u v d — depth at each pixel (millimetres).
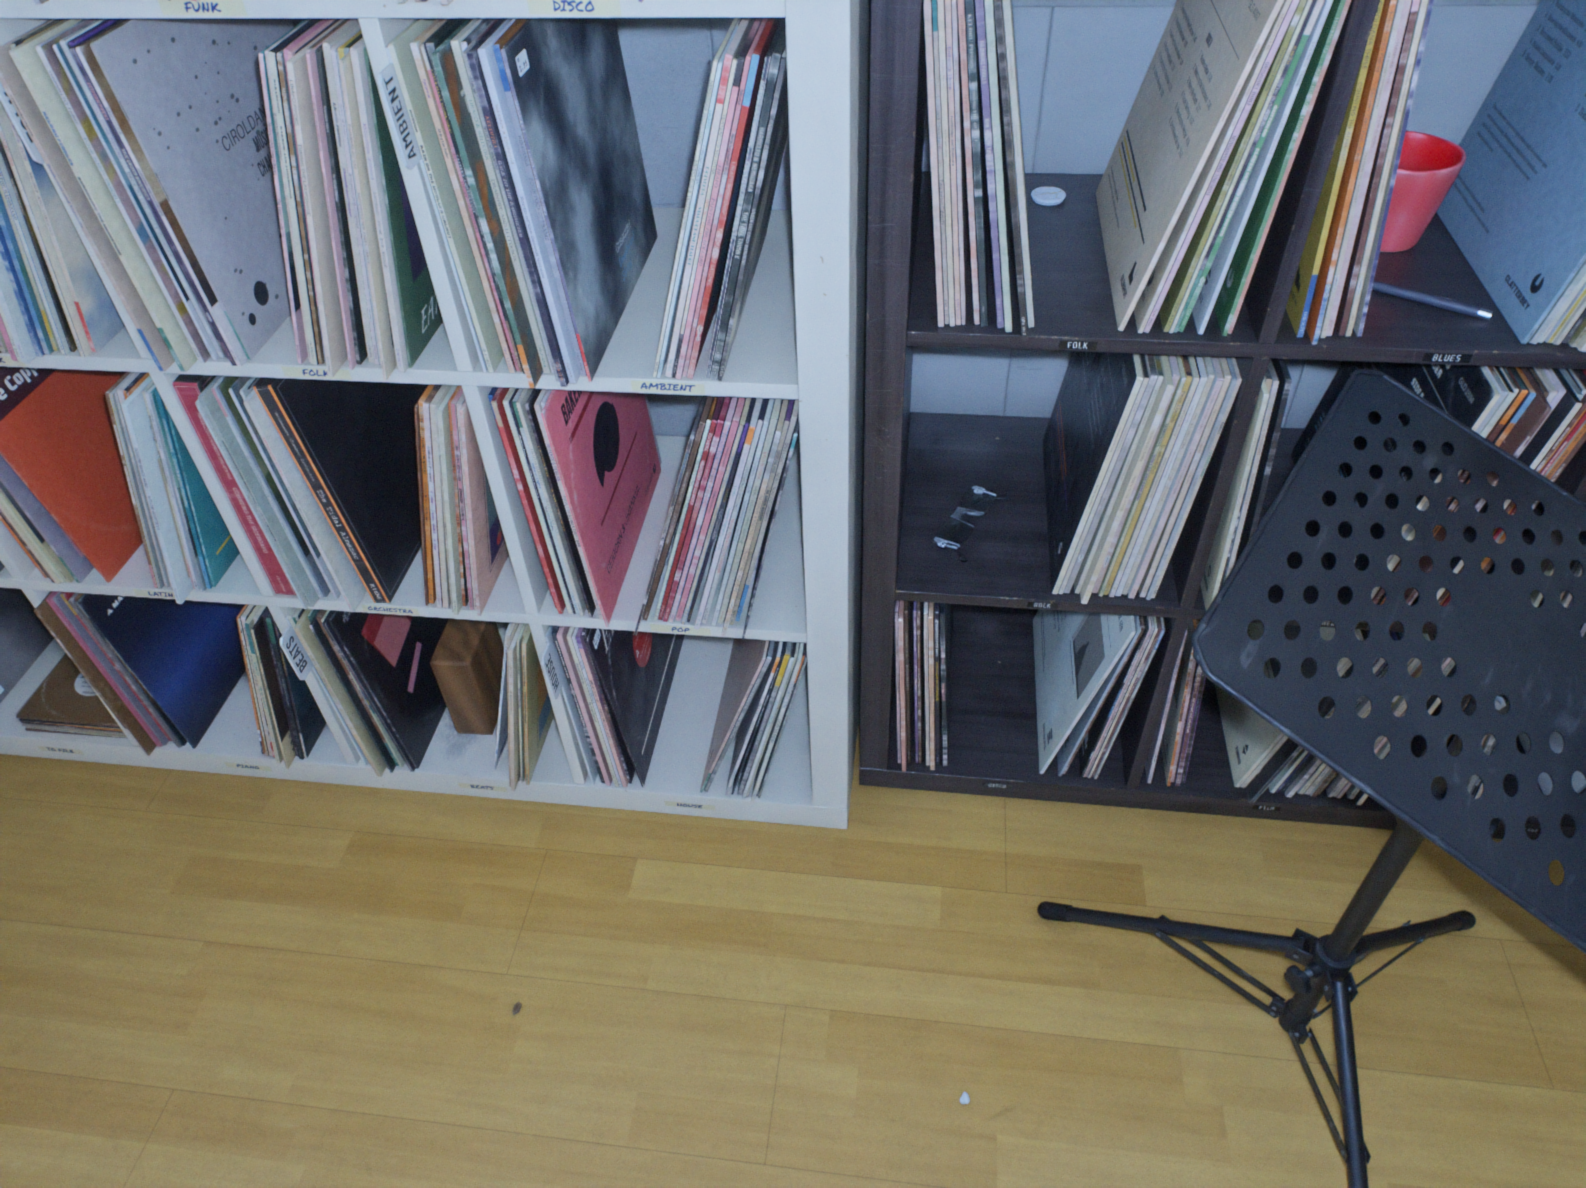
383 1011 1432
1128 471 1215
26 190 1051
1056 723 1585
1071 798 1612
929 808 1623
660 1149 1296
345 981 1464
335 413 1291
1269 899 1495
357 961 1484
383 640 1560
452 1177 1283
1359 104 935
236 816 1663
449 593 1376
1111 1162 1266
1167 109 1112
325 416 1272
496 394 1165
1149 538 1287
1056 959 1446
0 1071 1396
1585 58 1041
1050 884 1525
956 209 1040
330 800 1678
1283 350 1079
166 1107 1355
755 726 1480
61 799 1700
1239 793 1570
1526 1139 1265
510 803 1660
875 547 1326
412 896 1552
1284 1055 1345
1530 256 1069
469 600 1371
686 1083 1350
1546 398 1092
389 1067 1379
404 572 1431
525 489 1242
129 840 1640
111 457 1462
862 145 1058
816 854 1575
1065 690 1581
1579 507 1007
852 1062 1360
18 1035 1429
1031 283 1092
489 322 1111
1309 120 966
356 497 1329
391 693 1579
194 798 1691
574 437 1227
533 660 1466
